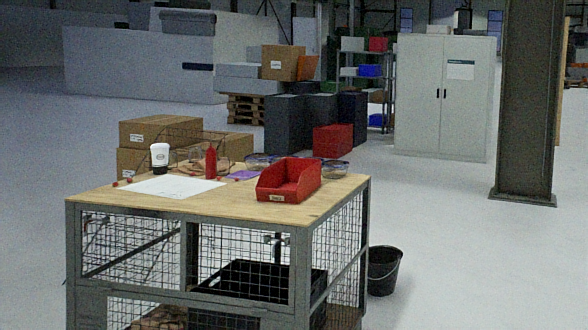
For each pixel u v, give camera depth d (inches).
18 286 140.59
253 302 90.10
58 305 131.39
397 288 141.99
